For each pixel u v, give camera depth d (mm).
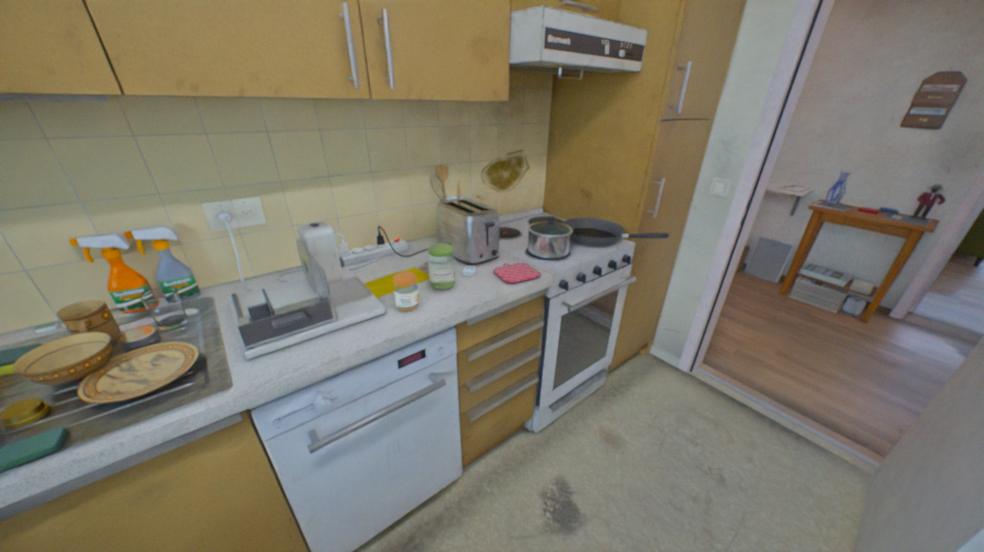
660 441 1746
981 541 739
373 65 922
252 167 1107
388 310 1057
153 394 752
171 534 804
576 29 1116
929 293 3216
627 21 1376
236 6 727
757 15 1480
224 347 886
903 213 2644
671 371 2198
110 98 878
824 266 3085
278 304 1014
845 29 2608
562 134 1764
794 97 1535
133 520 743
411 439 1175
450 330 1099
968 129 2322
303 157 1184
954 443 1031
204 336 920
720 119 1686
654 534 1373
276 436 866
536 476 1568
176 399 734
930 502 984
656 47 1323
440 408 1209
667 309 2180
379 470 1135
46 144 843
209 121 1006
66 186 886
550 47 1078
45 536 659
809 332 2615
